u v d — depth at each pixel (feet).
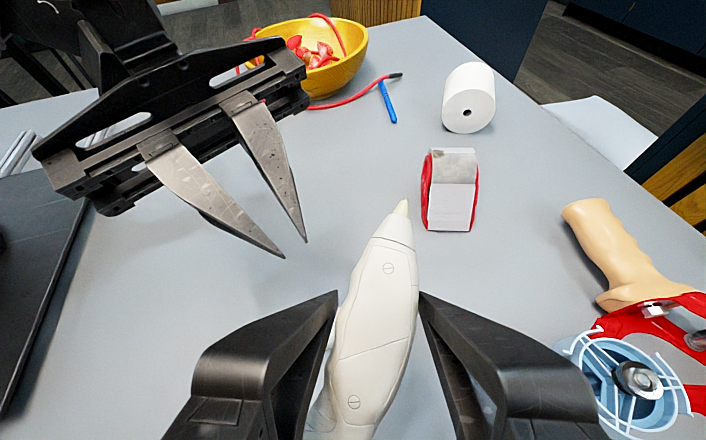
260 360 0.224
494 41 4.265
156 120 0.510
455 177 1.018
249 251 1.127
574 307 0.890
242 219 0.438
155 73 0.452
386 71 1.867
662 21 5.622
